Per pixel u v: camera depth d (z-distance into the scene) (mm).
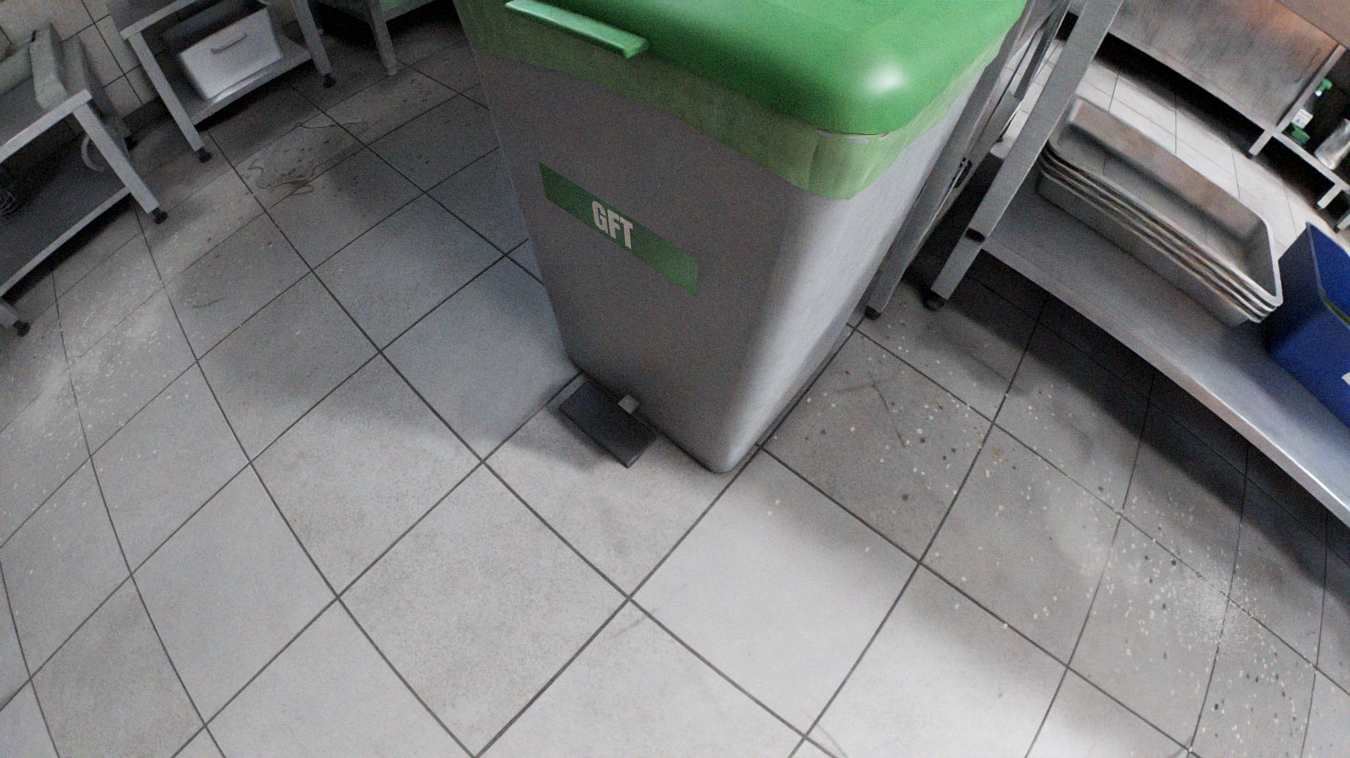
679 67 305
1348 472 591
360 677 604
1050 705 616
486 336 926
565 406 784
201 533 681
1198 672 618
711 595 709
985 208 797
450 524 740
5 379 778
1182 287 785
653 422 829
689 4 280
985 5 336
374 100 1351
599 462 811
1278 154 1742
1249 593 686
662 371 664
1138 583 713
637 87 343
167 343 872
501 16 376
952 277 929
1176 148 1553
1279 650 619
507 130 510
